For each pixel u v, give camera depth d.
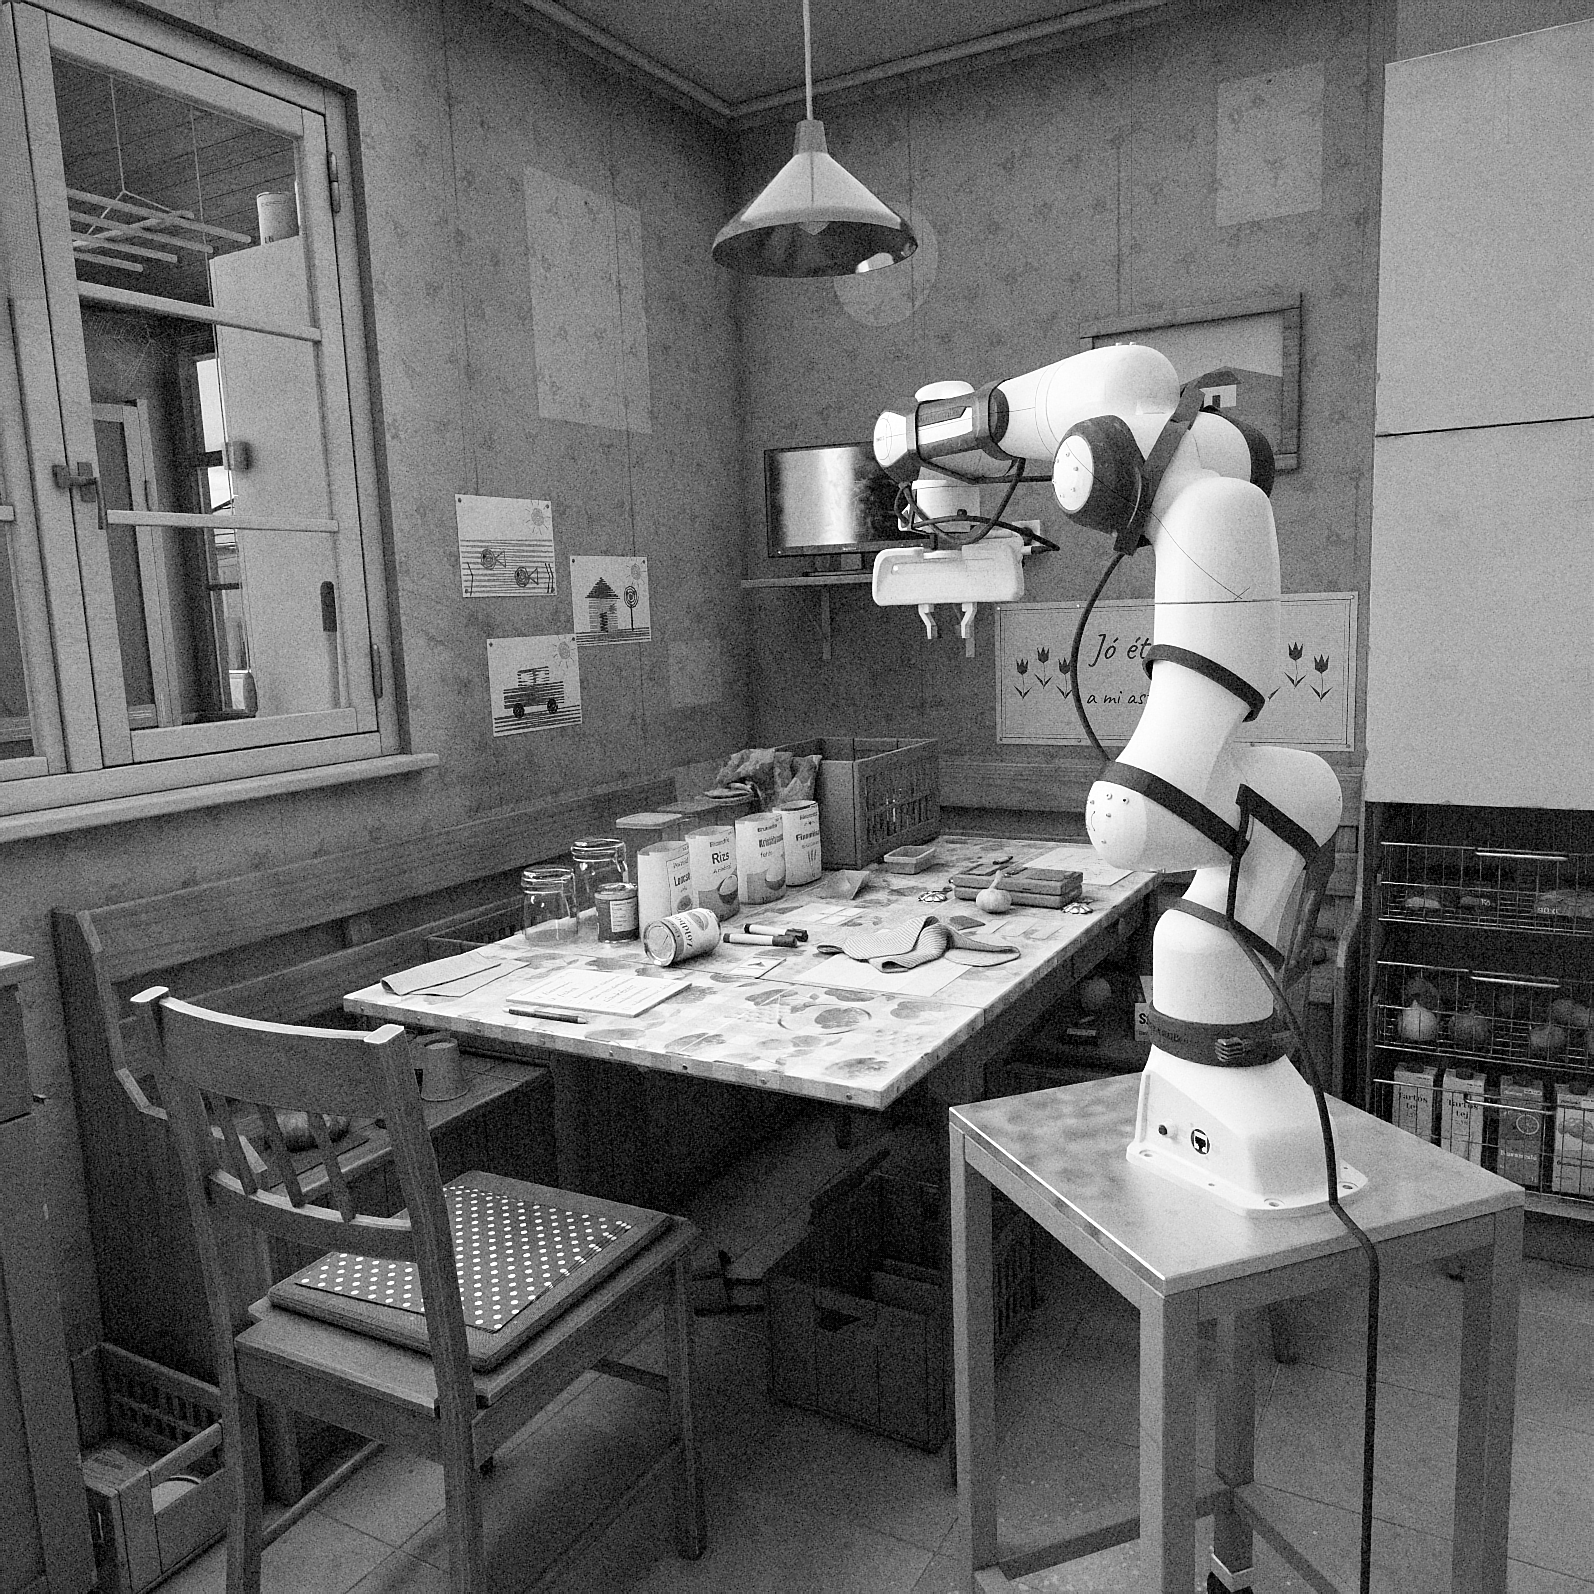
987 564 1.639
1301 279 2.799
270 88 2.242
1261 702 1.135
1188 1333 1.022
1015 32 2.995
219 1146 1.804
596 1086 2.459
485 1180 1.805
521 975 1.868
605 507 3.046
